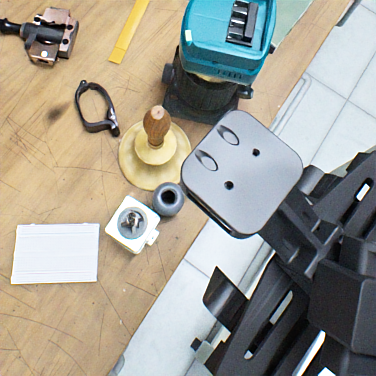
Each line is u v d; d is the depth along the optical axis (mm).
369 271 236
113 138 618
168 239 578
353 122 1610
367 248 237
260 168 254
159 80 654
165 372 1289
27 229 561
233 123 263
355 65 1692
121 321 541
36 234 559
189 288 1372
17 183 587
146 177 587
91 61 655
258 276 1209
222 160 255
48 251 554
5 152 599
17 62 645
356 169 311
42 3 682
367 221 326
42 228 563
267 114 650
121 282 556
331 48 1708
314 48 695
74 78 644
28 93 630
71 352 525
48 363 519
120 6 691
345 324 226
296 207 265
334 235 261
